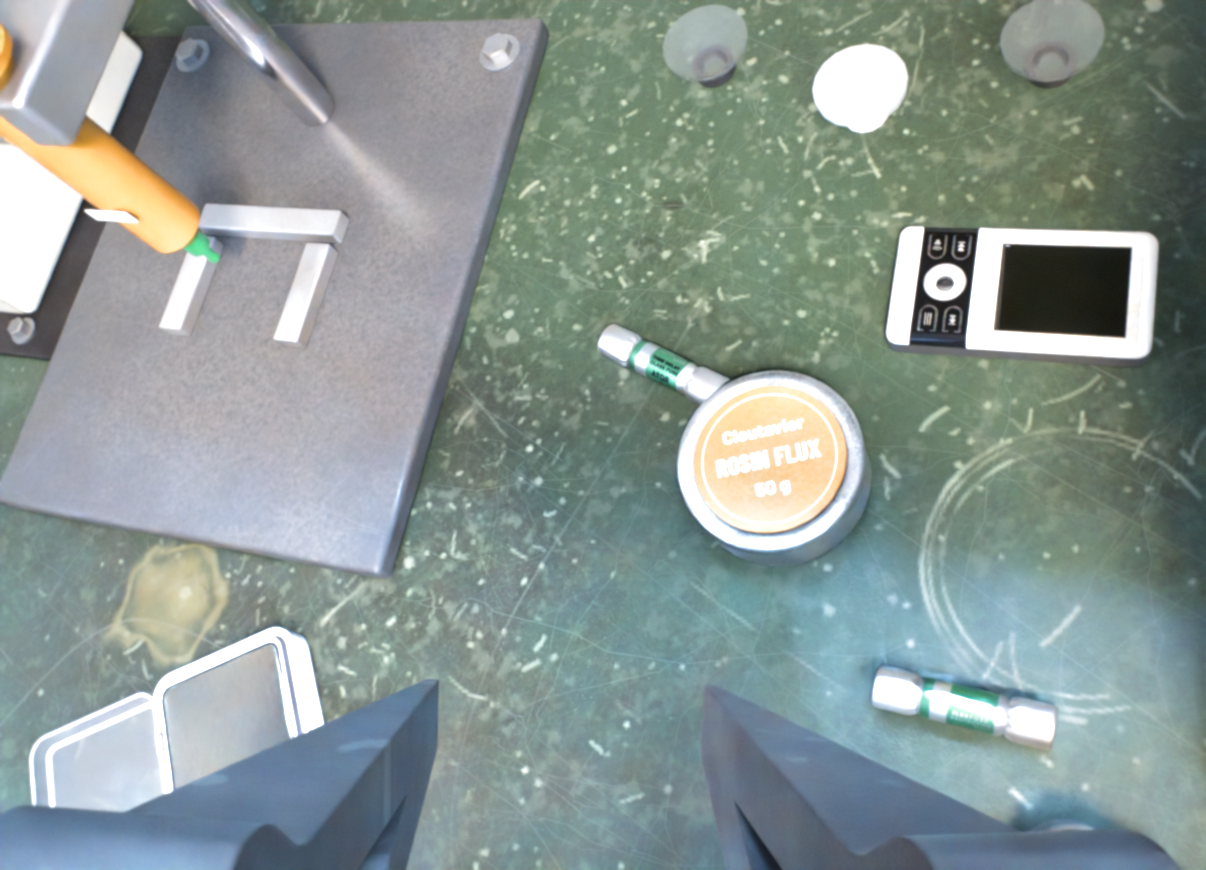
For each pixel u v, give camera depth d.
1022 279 0.389
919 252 0.403
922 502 0.383
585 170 0.477
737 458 0.383
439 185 0.484
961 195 0.419
